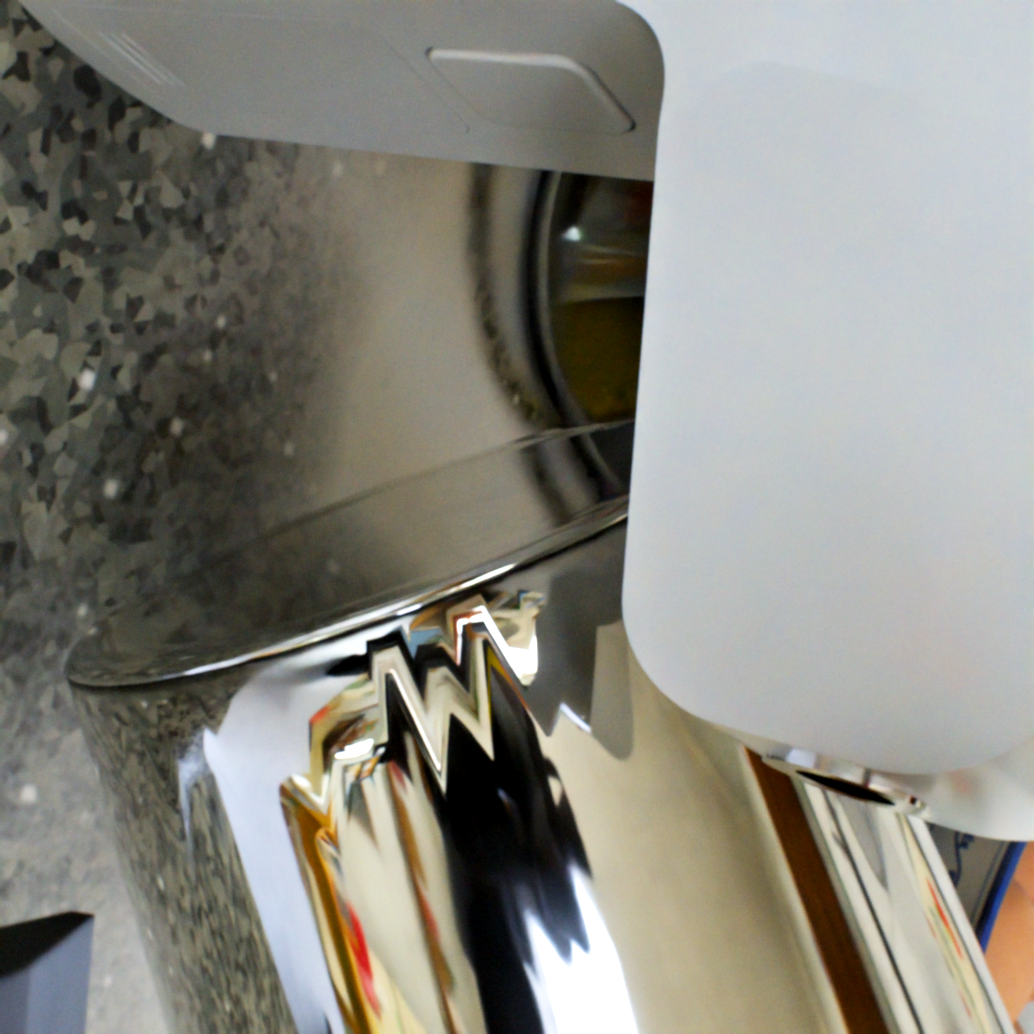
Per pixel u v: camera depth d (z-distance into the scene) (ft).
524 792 0.620
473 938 0.623
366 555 0.729
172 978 0.701
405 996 0.630
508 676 0.618
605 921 0.625
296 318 0.895
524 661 0.619
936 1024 0.692
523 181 1.028
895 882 0.695
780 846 0.654
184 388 0.840
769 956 0.645
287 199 0.873
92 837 0.848
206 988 0.678
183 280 0.826
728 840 0.642
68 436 0.788
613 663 0.629
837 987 0.658
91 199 0.773
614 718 0.627
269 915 0.645
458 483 0.828
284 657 0.622
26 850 0.815
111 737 0.682
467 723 0.617
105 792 0.709
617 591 0.632
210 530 0.873
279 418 0.899
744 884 0.643
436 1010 0.628
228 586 0.774
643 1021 0.628
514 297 1.043
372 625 0.615
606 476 0.711
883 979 0.674
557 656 0.622
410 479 0.888
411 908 0.624
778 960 0.646
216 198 0.833
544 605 0.622
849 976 0.663
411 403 0.983
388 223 0.937
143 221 0.799
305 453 0.918
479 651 0.617
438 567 0.652
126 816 0.691
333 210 0.900
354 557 0.734
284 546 0.828
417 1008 0.629
